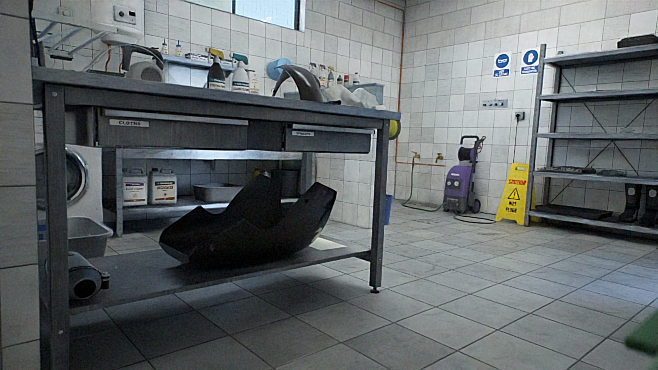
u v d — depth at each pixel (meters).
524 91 4.631
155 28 3.699
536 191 4.577
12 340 1.081
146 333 1.609
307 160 2.498
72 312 1.297
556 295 2.224
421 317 1.858
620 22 3.966
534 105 4.558
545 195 4.471
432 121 5.522
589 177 3.804
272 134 1.723
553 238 3.697
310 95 2.069
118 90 1.262
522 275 2.554
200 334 1.615
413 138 5.759
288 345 1.553
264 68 4.446
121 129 1.278
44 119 1.159
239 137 1.538
